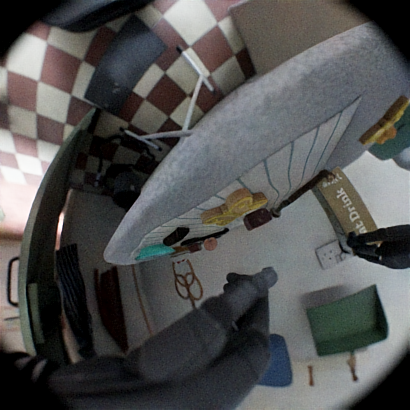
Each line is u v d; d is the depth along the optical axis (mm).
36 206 142
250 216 220
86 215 855
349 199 139
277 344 218
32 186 499
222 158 58
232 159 61
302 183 165
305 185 169
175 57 352
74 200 793
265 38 217
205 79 491
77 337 285
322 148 74
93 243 807
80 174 735
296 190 198
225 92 609
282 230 378
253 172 79
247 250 448
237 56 391
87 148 597
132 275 947
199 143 55
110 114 497
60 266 431
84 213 845
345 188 145
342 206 149
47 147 400
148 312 837
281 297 326
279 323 298
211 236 278
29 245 105
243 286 50
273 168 83
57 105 273
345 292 191
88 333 353
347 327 127
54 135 382
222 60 409
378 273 132
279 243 377
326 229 281
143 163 961
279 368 153
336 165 148
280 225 385
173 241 157
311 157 85
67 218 686
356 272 185
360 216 121
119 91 407
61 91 235
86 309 438
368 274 155
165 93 523
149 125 678
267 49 268
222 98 647
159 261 825
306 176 136
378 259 58
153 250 193
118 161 827
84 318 408
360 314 114
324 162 108
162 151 925
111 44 189
